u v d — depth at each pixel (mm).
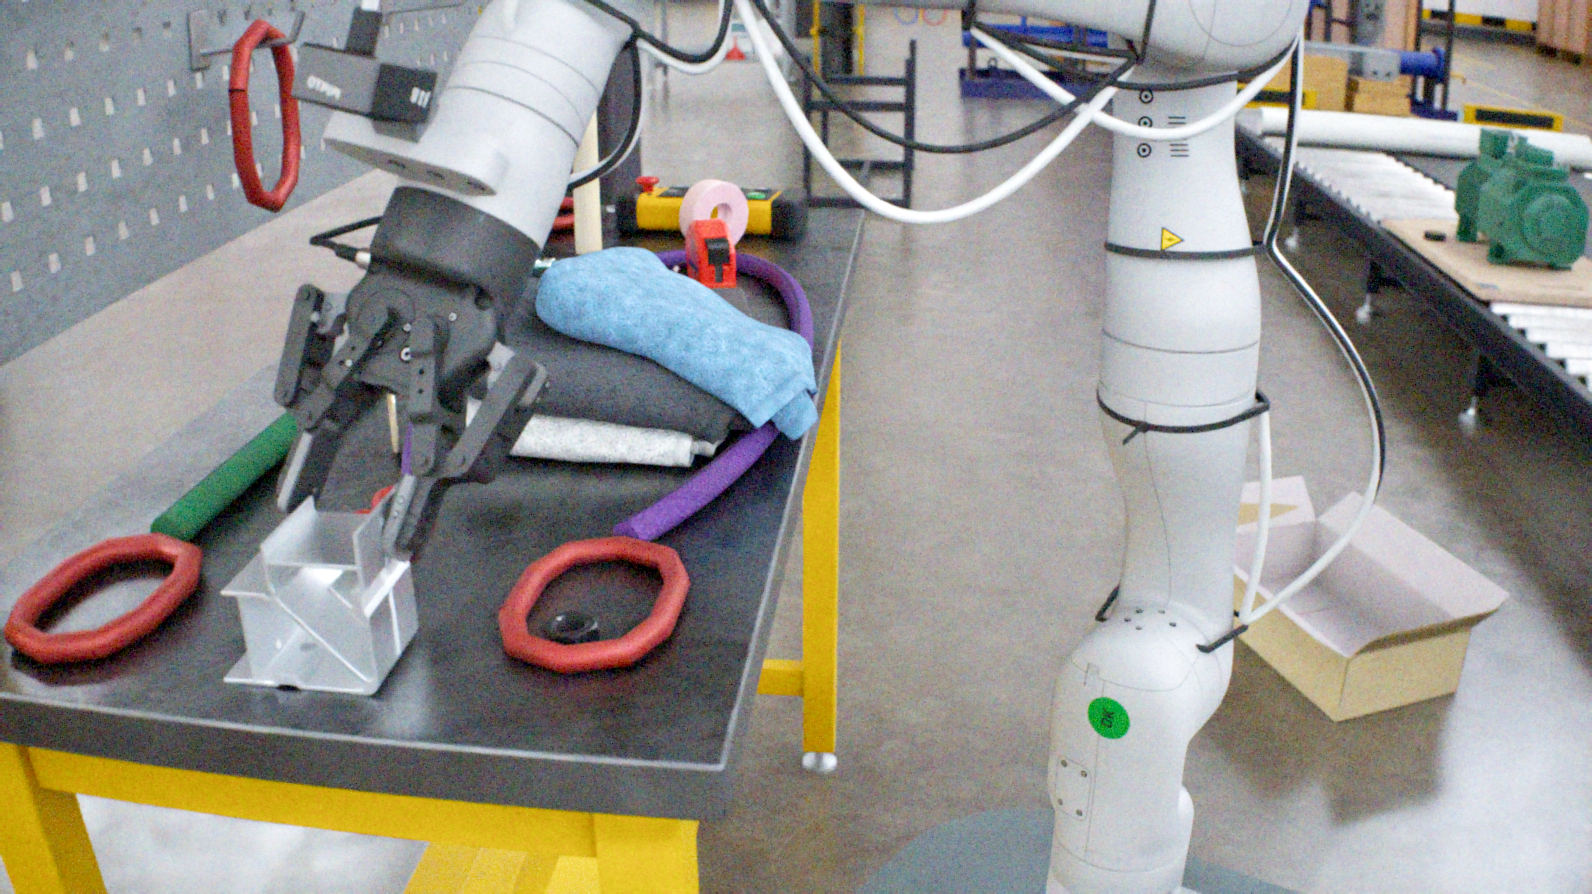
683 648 639
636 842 600
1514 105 9585
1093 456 2807
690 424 827
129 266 779
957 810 1701
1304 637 1923
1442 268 3254
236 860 1570
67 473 2713
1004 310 3816
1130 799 824
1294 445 2867
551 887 1308
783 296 1175
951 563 2352
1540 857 1544
